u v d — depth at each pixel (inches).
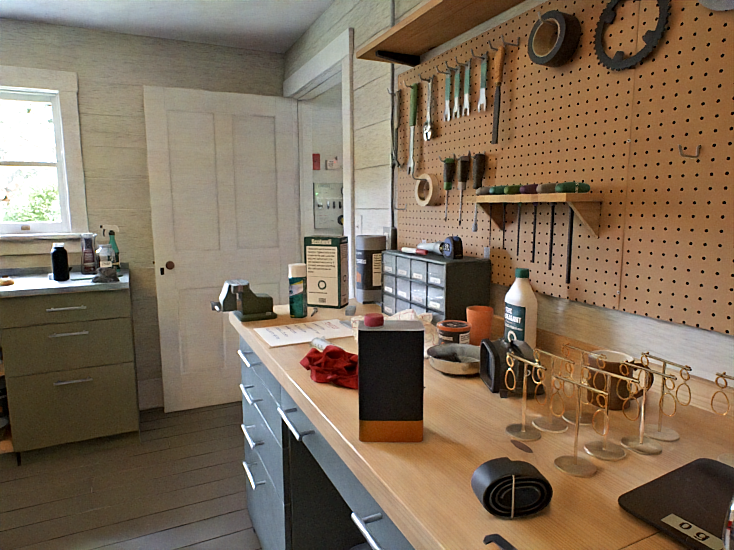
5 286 93.55
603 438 29.97
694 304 35.98
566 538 22.31
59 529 77.87
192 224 117.63
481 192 51.22
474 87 57.18
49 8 98.30
